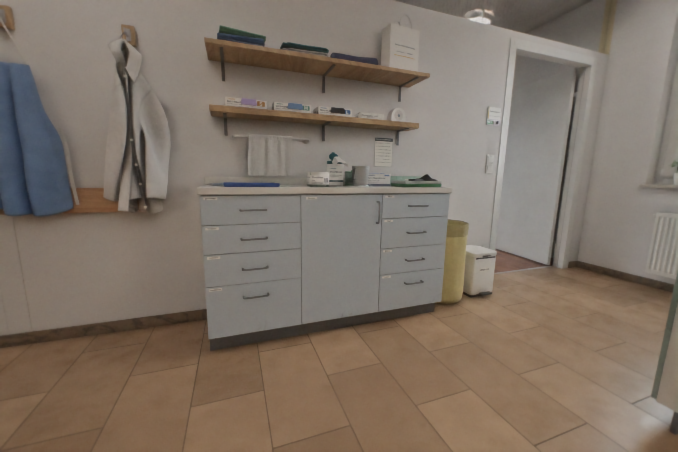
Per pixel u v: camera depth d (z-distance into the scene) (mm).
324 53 1699
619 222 2843
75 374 1384
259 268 1503
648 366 1501
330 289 1701
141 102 1539
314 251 1629
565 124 2997
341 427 1111
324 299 1698
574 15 3133
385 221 1755
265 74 1827
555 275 2912
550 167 3168
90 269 1673
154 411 1174
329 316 1727
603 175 2949
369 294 1799
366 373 1419
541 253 3298
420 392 1298
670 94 2566
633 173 2728
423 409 1203
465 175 2492
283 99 1887
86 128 1566
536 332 1821
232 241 1469
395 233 1793
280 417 1153
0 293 1552
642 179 2670
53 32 1461
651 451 1029
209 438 1057
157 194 1582
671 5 2450
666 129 2600
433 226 1884
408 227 1819
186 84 1691
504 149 2588
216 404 1214
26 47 1436
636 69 2677
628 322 1965
